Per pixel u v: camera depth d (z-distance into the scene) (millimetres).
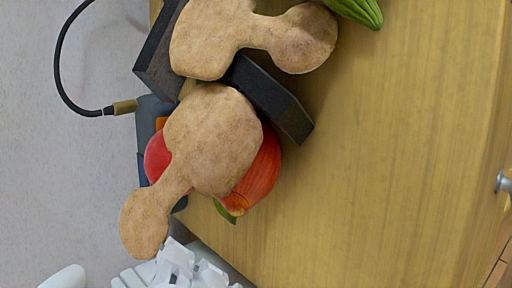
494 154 285
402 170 268
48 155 474
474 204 236
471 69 217
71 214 517
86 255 548
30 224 474
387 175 279
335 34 275
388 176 278
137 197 324
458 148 233
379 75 269
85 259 548
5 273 459
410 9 240
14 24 401
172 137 325
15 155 441
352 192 306
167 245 171
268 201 388
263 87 298
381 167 282
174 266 147
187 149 313
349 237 316
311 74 317
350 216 312
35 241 484
